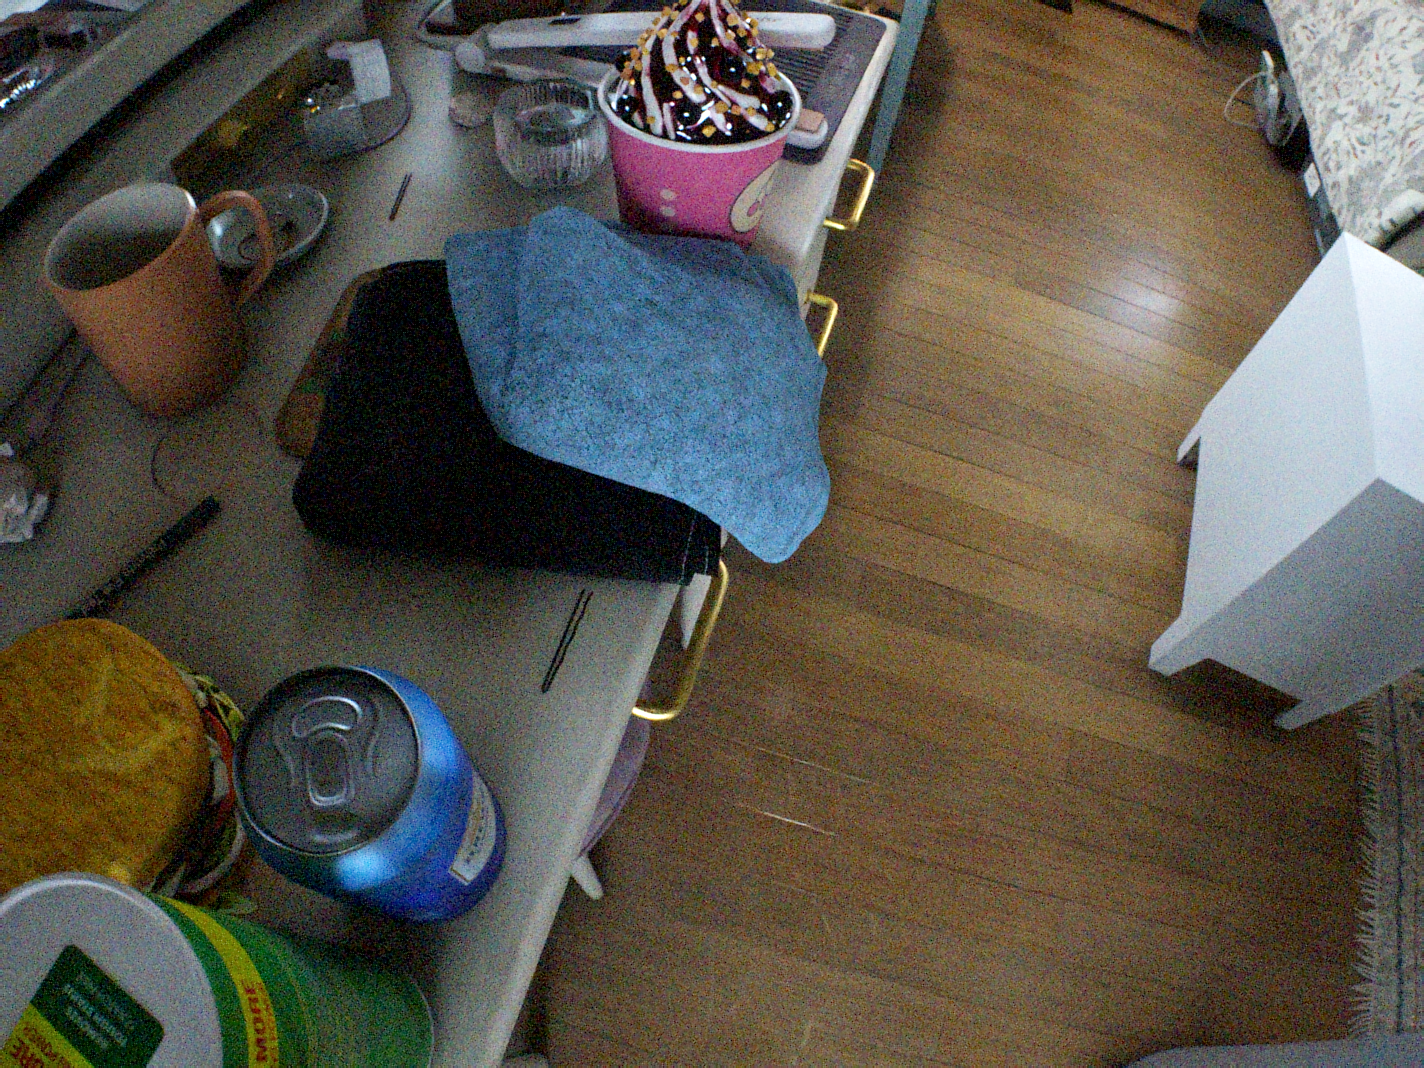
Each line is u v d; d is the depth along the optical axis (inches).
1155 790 45.18
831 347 58.70
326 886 7.96
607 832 41.40
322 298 17.36
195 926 5.59
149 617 13.40
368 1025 8.18
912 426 55.99
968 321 61.70
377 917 11.61
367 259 18.05
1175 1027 38.62
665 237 17.07
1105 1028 38.48
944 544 51.71
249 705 12.91
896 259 64.26
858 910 40.70
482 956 11.55
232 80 18.75
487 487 13.68
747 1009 37.86
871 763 44.55
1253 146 84.35
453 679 13.58
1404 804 45.71
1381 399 32.89
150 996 4.96
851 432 55.16
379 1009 8.78
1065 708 47.18
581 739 13.34
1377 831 44.79
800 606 48.65
